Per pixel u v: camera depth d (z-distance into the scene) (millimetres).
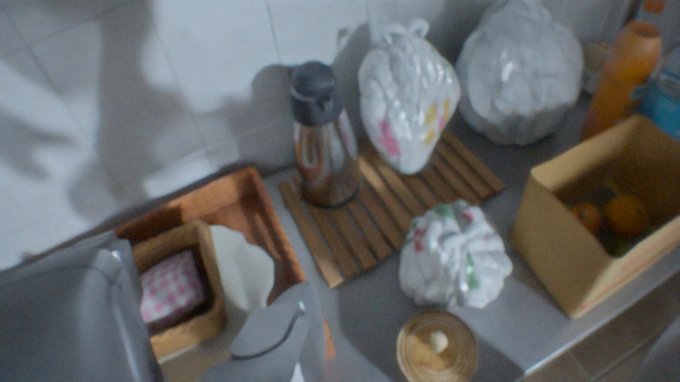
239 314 682
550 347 587
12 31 533
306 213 818
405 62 666
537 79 715
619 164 720
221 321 621
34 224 754
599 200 743
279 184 859
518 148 857
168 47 656
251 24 691
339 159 715
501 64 706
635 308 795
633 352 742
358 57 829
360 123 952
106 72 636
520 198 772
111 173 763
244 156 875
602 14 1047
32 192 709
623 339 759
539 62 702
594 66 926
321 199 774
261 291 686
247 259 736
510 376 570
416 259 606
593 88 911
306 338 89
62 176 717
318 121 659
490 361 589
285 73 784
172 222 813
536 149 848
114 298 68
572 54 728
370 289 694
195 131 784
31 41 554
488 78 732
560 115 767
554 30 696
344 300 687
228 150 847
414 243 618
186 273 611
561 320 610
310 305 117
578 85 775
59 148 681
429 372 529
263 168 920
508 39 697
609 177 752
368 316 663
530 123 774
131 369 64
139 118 715
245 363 82
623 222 645
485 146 872
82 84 630
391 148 736
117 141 724
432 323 572
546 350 585
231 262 752
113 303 67
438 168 830
